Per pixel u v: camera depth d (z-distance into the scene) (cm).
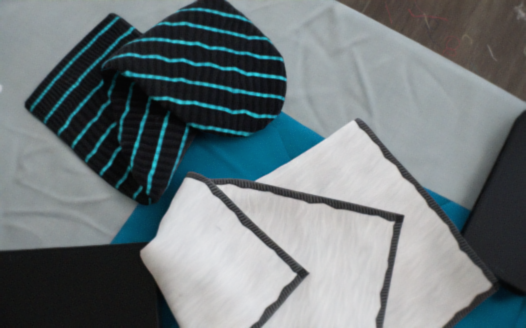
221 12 34.8
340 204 32.1
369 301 30.8
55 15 36.3
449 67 35.1
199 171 33.4
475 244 30.7
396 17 133.2
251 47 34.7
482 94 34.5
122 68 32.1
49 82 34.6
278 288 31.1
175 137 32.4
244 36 34.8
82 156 33.6
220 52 33.9
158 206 33.0
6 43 35.8
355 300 30.7
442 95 34.5
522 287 30.0
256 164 33.5
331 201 32.1
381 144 33.3
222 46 34.1
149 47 33.0
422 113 34.2
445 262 31.0
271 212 32.2
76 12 36.3
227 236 31.7
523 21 132.8
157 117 32.7
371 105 34.4
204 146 33.8
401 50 35.3
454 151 33.6
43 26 36.1
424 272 31.4
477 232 30.9
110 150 33.5
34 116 34.5
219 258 31.0
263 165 33.5
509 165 32.0
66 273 30.8
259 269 31.5
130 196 32.9
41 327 30.1
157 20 36.0
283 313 30.7
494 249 30.6
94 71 34.8
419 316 31.0
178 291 29.8
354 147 33.1
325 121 34.2
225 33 34.5
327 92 34.6
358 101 34.5
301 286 31.1
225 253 31.4
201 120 32.5
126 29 35.4
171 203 31.5
